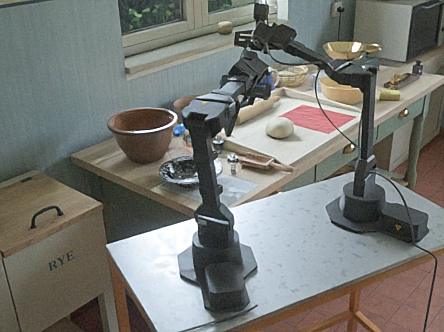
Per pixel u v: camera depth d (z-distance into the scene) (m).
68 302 1.859
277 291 1.334
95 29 2.149
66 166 2.229
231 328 1.227
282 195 1.763
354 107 2.478
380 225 1.568
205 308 1.284
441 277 2.682
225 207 1.349
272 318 1.282
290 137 2.235
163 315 1.270
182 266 1.423
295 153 2.094
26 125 2.038
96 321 2.479
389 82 2.855
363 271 1.394
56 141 2.158
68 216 1.763
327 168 2.332
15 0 1.871
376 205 1.563
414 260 1.462
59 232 1.746
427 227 1.551
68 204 1.834
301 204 1.708
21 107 2.002
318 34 3.399
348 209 1.594
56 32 2.024
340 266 1.416
